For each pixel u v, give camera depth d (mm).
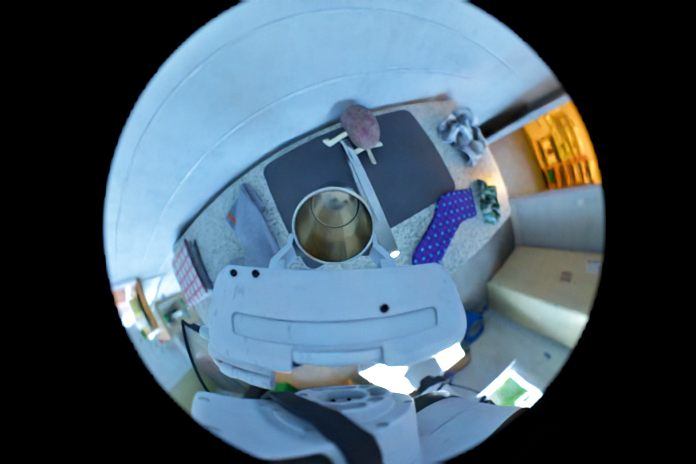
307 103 210
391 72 192
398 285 100
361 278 101
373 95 258
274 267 106
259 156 279
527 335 512
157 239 166
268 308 76
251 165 288
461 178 316
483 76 185
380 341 70
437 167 307
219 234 268
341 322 80
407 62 165
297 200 283
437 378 285
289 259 128
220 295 71
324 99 219
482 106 426
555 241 620
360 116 223
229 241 271
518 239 1290
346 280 99
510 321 871
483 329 1039
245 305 73
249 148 234
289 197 281
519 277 911
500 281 1115
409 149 302
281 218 282
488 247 1300
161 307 553
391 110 302
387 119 298
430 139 307
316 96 202
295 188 282
